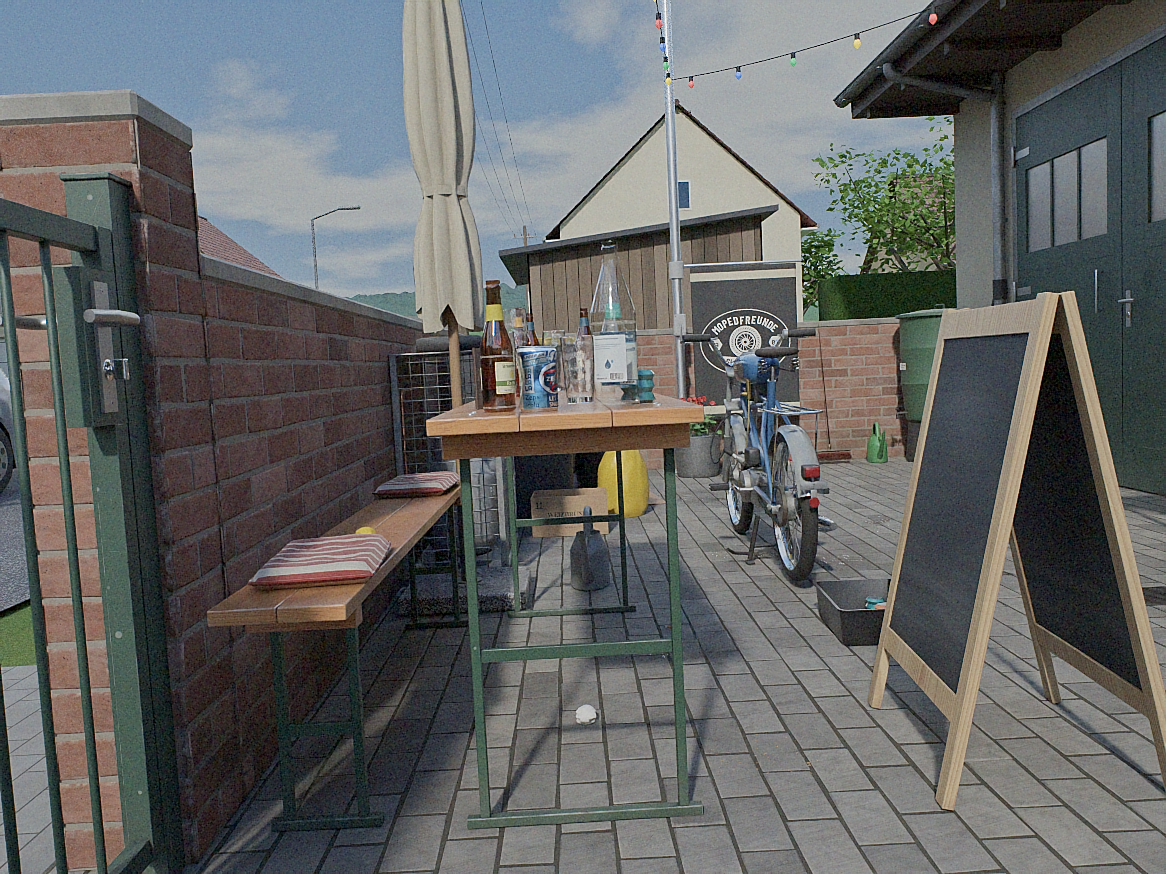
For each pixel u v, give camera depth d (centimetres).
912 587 209.9
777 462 361.8
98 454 149.1
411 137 332.5
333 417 280.2
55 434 160.4
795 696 234.9
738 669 257.1
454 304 336.5
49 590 162.4
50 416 160.2
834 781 187.3
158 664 159.4
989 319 188.9
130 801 153.5
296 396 242.7
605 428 163.0
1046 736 203.6
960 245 737.5
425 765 204.6
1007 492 167.4
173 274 168.9
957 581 184.4
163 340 163.4
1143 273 507.1
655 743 210.1
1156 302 497.2
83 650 138.4
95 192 150.3
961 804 175.1
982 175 693.3
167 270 167.3
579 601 340.0
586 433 163.0
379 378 350.8
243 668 194.0
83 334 140.7
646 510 540.8
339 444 285.9
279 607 154.9
